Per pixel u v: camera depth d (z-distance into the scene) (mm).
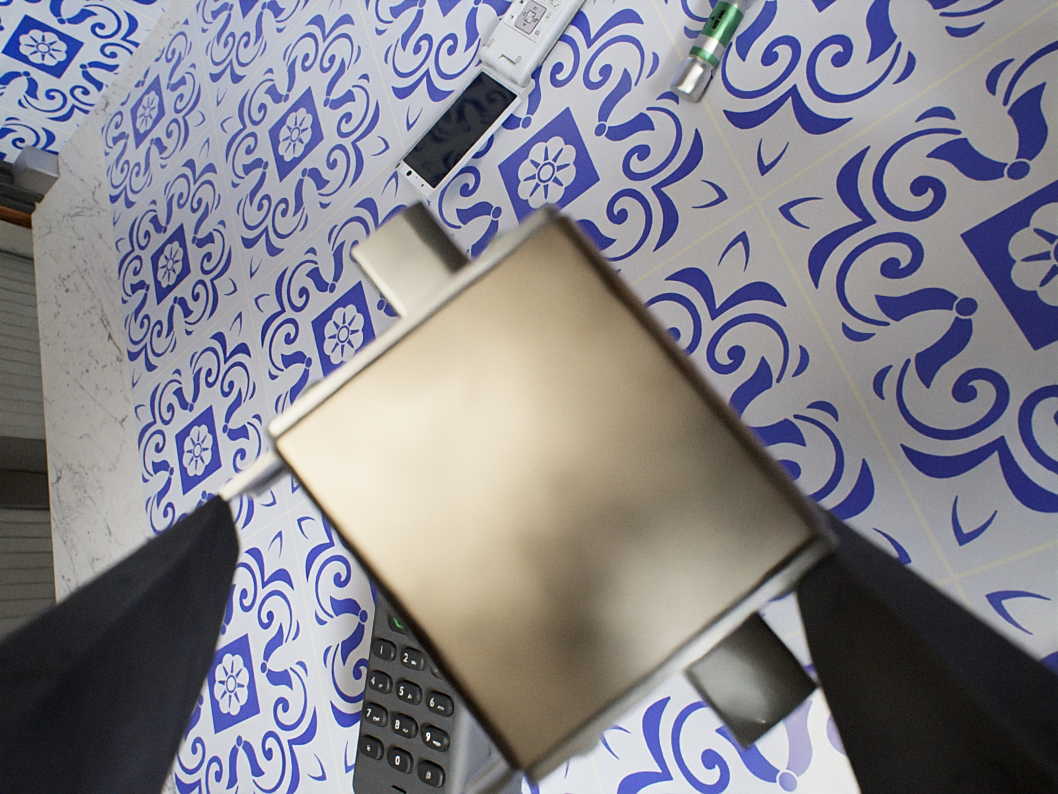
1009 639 78
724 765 282
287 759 423
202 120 582
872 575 89
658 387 88
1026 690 72
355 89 474
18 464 1289
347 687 404
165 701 90
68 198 710
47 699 70
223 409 509
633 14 356
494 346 90
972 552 246
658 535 87
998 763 69
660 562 87
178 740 93
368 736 326
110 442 596
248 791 438
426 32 442
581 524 88
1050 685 72
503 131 395
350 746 396
